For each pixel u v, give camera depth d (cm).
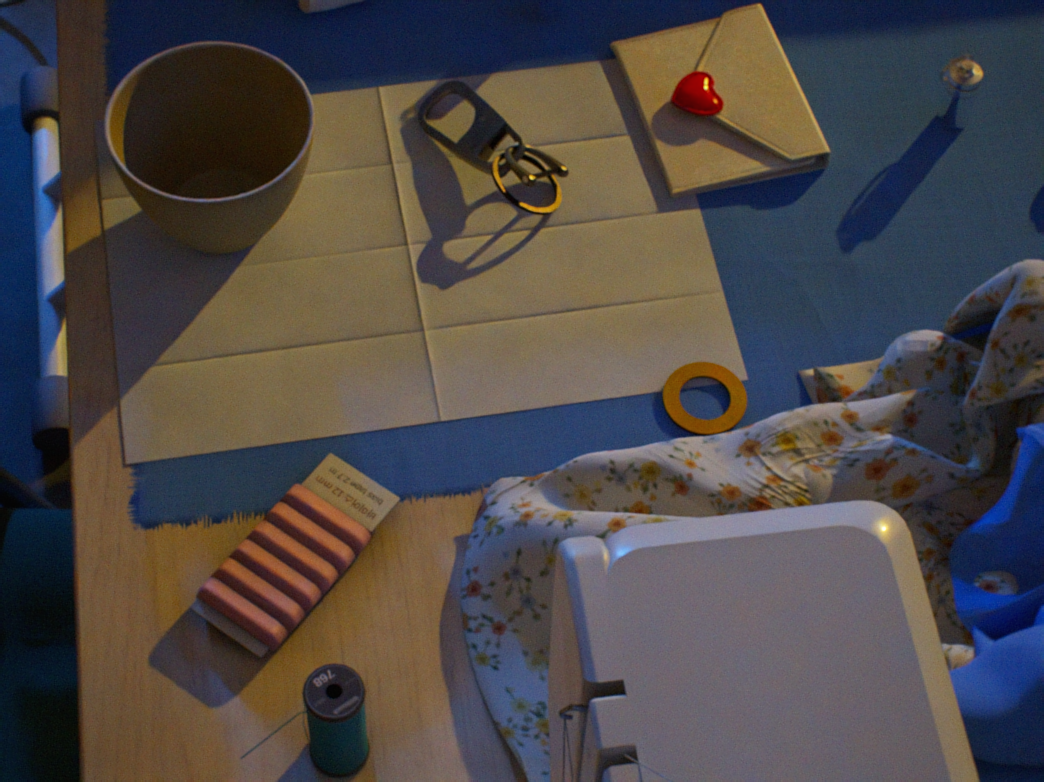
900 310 107.3
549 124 113.5
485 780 93.2
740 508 98.0
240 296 107.0
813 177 111.9
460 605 97.8
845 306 107.4
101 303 106.7
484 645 96.6
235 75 107.8
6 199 204.6
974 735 88.0
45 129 205.0
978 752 88.3
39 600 125.9
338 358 105.1
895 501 98.9
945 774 61.5
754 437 100.3
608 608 64.2
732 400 103.9
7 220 203.3
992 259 109.2
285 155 108.5
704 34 116.2
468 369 104.8
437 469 101.7
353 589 98.2
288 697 95.2
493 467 101.8
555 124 113.5
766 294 107.7
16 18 217.3
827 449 100.3
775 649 63.6
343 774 92.9
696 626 63.9
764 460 99.5
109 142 103.0
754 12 116.5
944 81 115.7
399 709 95.0
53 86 207.2
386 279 107.7
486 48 116.4
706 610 64.2
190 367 104.6
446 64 115.7
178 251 108.4
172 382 104.1
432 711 94.9
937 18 118.2
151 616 97.2
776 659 63.4
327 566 97.4
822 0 118.8
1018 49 117.1
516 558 97.4
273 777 93.1
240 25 116.9
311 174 111.3
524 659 96.3
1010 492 96.5
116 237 108.8
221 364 104.7
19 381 193.3
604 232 109.6
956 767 61.8
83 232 109.1
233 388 104.0
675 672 63.1
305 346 105.4
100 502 100.4
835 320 106.9
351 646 96.6
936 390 101.4
